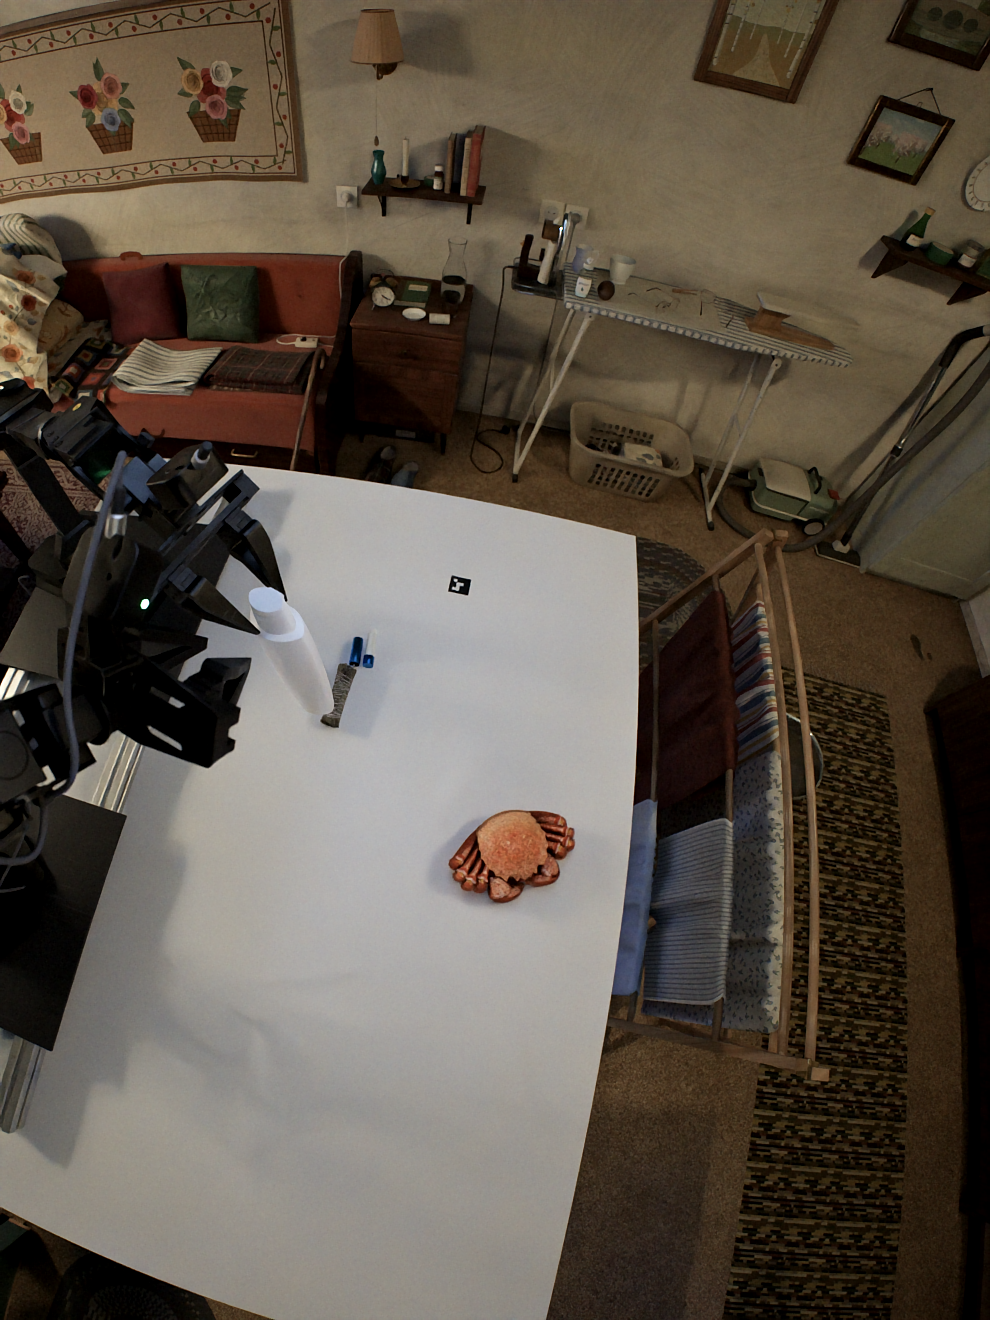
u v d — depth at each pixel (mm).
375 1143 655
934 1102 1213
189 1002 747
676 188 1414
